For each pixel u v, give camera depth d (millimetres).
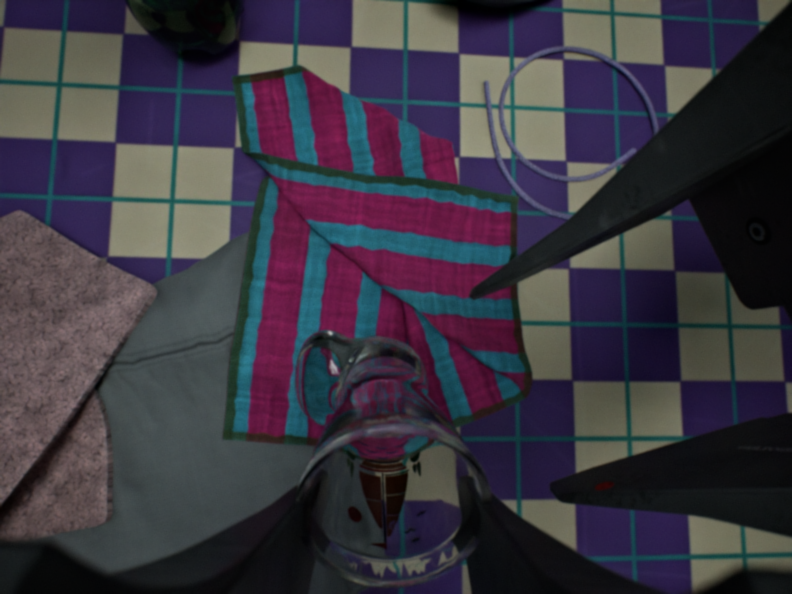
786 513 99
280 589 94
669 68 294
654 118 287
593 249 279
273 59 276
